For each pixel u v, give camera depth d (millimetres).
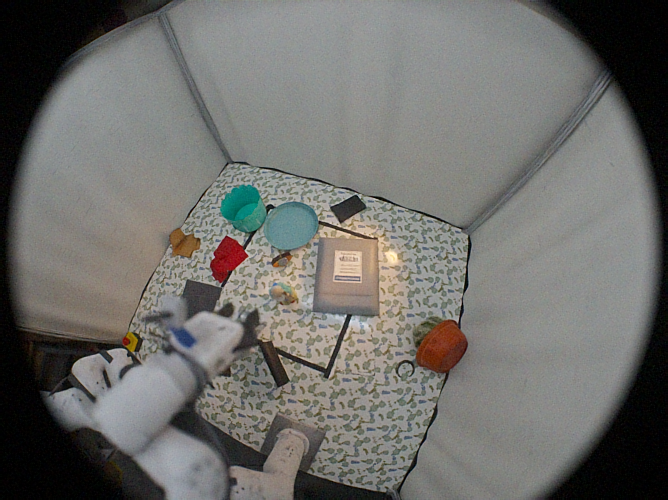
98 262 471
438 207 809
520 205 500
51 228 264
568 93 207
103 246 482
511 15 155
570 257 265
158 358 173
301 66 472
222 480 112
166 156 652
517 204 520
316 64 451
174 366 176
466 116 432
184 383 174
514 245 495
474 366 478
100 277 487
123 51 257
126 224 563
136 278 673
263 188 947
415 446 483
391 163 715
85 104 243
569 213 287
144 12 596
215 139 865
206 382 200
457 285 732
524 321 363
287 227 842
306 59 445
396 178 766
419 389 577
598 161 190
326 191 930
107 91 290
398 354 634
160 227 750
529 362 288
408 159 658
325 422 538
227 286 741
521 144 400
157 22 285
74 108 215
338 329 676
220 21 339
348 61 423
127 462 684
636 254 105
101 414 77
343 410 557
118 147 427
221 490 102
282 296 591
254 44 415
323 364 626
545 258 342
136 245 634
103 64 225
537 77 232
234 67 506
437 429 470
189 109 648
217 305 706
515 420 234
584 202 241
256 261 786
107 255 508
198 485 88
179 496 68
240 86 582
